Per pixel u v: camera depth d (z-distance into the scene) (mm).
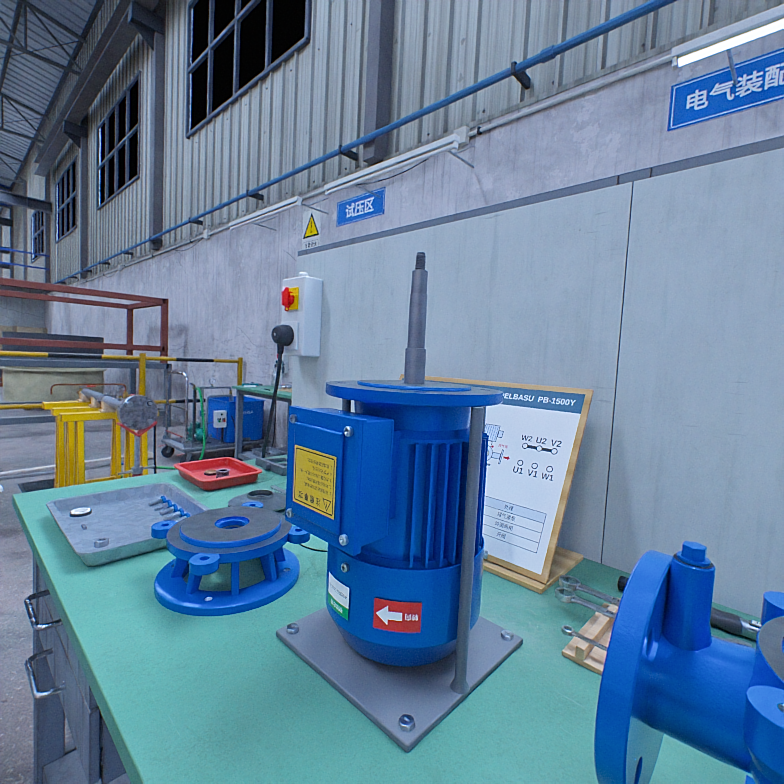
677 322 675
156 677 435
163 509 851
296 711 402
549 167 2544
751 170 611
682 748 383
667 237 682
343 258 1230
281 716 396
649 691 283
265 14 4801
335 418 384
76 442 2247
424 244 1024
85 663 461
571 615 581
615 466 739
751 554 616
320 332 1306
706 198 647
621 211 728
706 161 651
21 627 1670
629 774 260
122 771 635
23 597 1866
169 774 337
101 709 415
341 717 398
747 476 618
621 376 731
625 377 727
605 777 263
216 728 380
